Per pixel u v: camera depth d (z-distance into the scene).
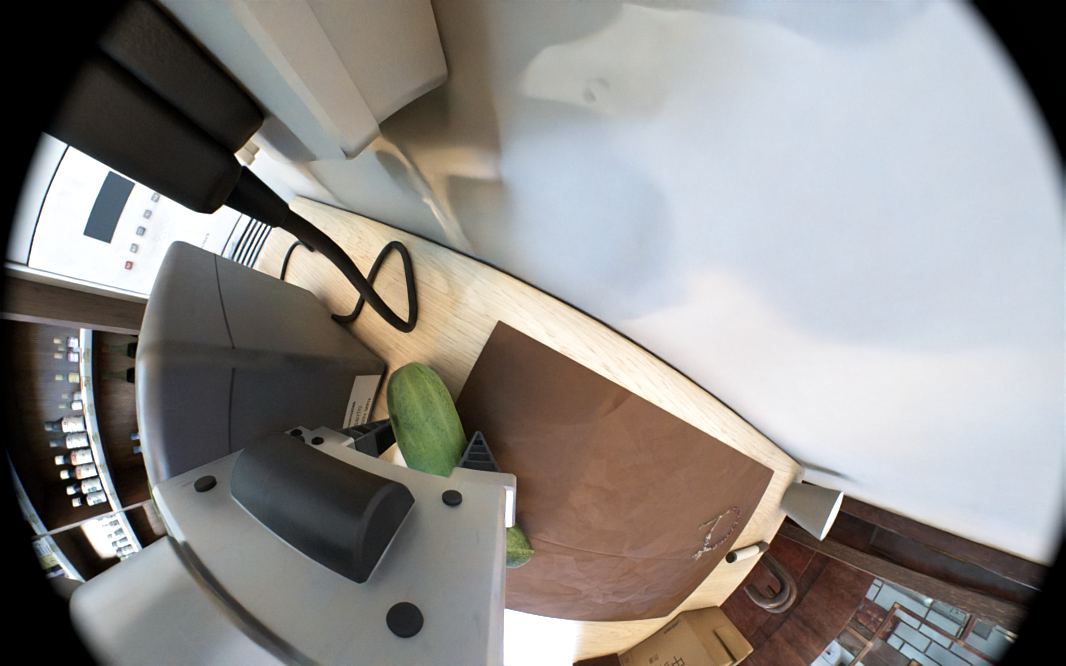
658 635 0.106
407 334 0.141
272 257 0.131
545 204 0.065
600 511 0.137
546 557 0.129
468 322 0.145
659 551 0.134
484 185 0.065
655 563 0.132
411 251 0.147
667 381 0.150
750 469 0.148
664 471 0.143
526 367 0.144
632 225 0.056
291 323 0.063
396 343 0.140
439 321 0.143
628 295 0.099
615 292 0.104
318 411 0.069
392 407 0.092
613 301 0.115
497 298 0.147
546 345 0.146
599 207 0.056
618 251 0.072
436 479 0.054
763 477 0.149
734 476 0.146
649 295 0.088
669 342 0.120
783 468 0.153
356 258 0.143
